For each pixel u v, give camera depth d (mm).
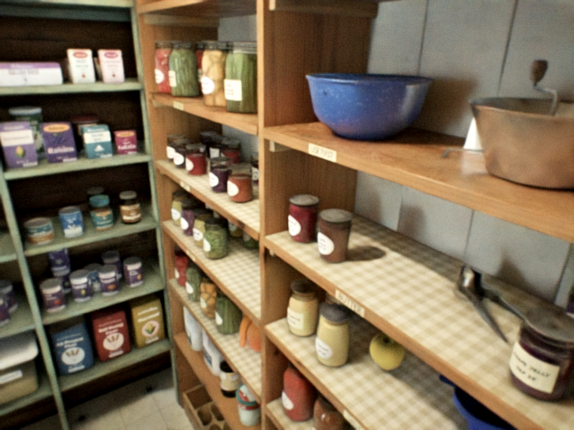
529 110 620
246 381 1257
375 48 957
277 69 848
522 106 622
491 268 827
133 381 2252
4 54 1489
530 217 445
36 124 1473
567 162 476
